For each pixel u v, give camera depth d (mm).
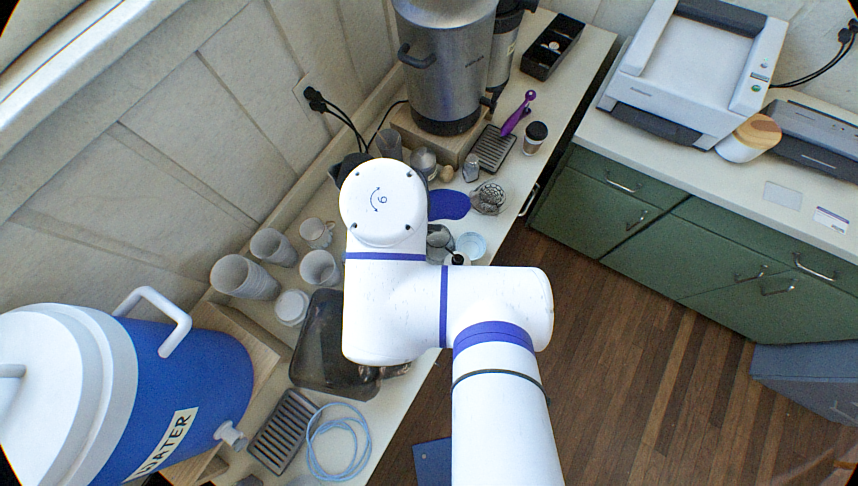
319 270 919
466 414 268
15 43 423
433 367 1676
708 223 1109
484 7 642
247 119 748
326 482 759
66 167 504
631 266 1589
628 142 1050
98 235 599
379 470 1527
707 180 991
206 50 594
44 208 504
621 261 1600
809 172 986
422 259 395
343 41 890
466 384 289
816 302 1148
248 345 749
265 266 953
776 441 1505
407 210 360
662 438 1526
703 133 976
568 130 1764
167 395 495
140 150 591
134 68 505
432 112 866
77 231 568
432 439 1563
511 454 231
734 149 962
